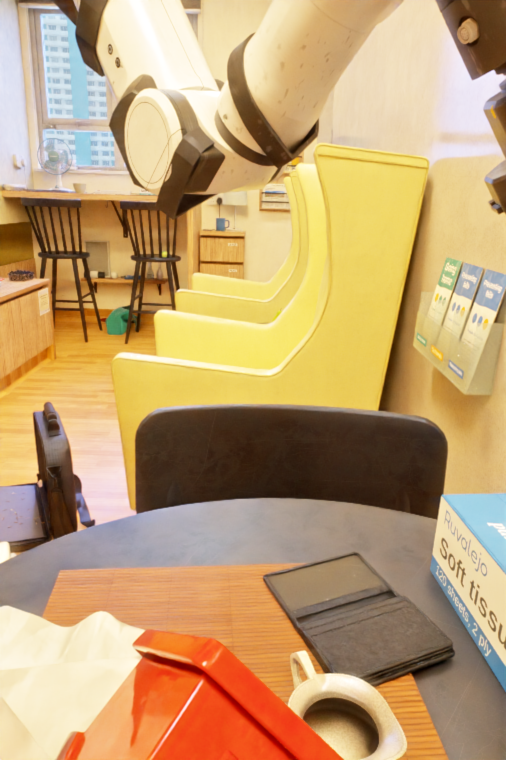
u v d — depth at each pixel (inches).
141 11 18.13
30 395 119.09
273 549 20.62
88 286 172.33
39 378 130.28
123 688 11.05
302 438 30.99
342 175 52.93
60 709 11.67
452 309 44.59
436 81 53.48
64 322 188.39
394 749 10.43
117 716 10.10
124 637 15.29
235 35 164.04
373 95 84.42
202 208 179.55
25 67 167.23
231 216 180.25
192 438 30.34
